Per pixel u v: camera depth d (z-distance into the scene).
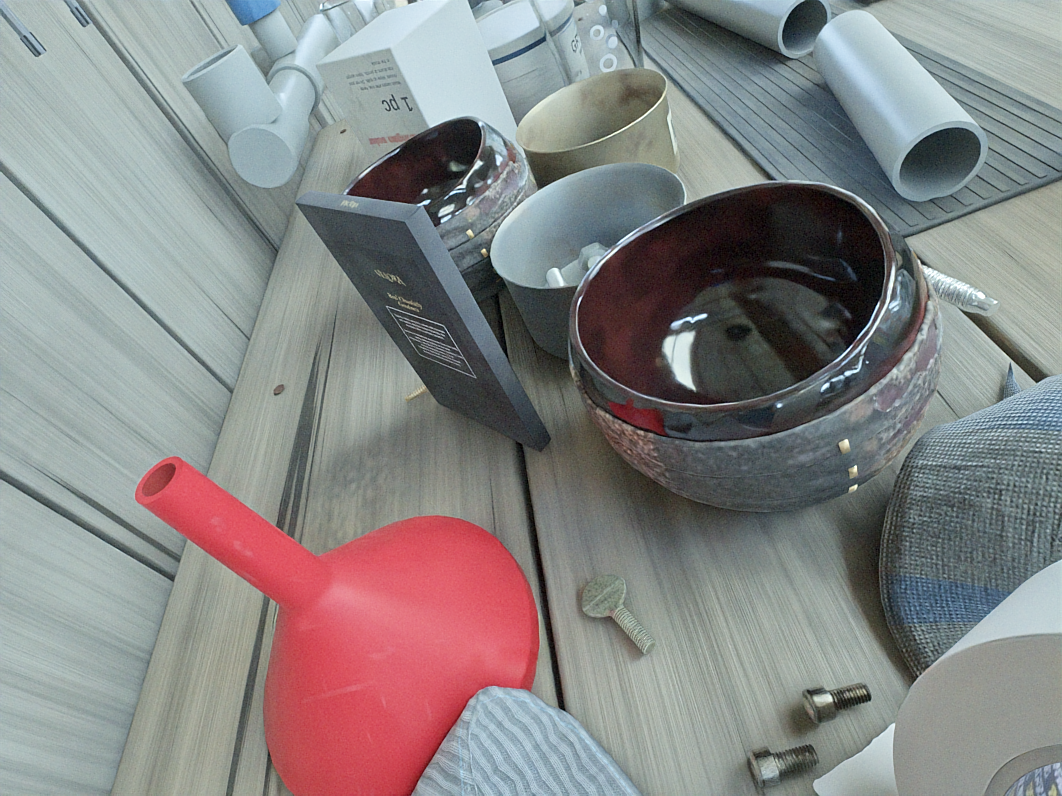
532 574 0.256
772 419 0.168
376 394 0.374
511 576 0.239
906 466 0.198
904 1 0.456
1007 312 0.250
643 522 0.250
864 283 0.225
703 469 0.184
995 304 0.233
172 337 0.416
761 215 0.238
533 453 0.296
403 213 0.205
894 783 0.162
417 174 0.418
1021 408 0.178
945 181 0.304
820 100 0.399
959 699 0.112
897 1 0.460
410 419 0.347
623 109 0.441
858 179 0.334
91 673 0.276
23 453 0.281
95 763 0.263
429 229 0.209
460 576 0.228
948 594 0.180
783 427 0.169
